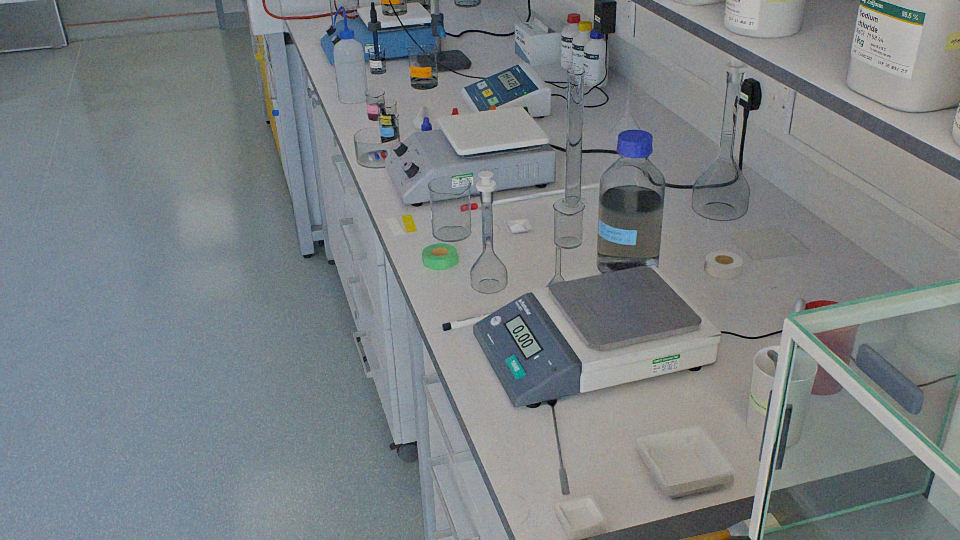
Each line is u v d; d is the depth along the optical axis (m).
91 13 6.533
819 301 1.192
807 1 1.230
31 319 3.079
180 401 2.672
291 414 2.604
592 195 1.720
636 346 1.190
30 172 4.137
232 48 5.708
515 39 2.471
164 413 2.626
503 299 1.414
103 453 2.487
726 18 1.119
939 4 0.817
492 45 2.560
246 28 6.092
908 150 0.836
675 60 1.903
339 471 2.396
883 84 0.882
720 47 1.116
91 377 2.787
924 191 1.276
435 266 1.494
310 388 2.705
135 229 3.624
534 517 1.021
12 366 2.849
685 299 1.284
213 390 2.712
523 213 1.664
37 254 3.470
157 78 5.240
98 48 5.784
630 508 1.029
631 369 1.192
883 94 0.885
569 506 1.013
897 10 0.847
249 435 2.531
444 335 1.335
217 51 5.662
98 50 5.746
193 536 2.218
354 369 2.780
